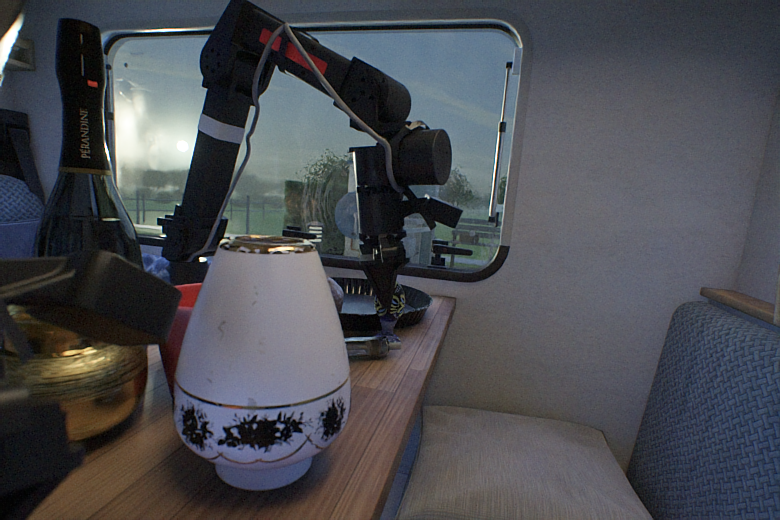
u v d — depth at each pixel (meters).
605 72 0.780
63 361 0.281
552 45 0.794
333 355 0.271
